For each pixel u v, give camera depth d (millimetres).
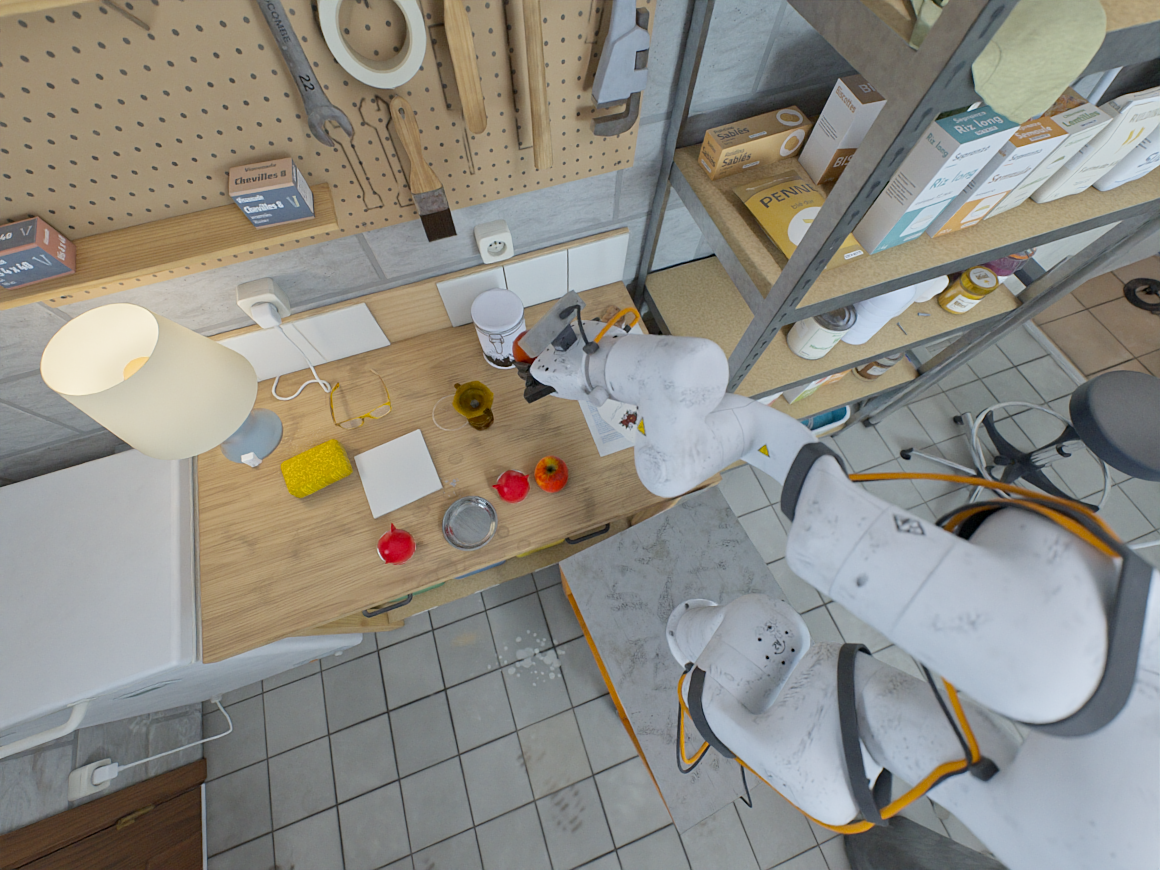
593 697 1534
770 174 830
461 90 583
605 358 460
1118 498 1816
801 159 836
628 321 1087
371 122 627
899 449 1898
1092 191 814
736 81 790
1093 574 260
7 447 966
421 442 953
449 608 1646
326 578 850
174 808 1320
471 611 1642
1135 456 1234
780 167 837
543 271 1011
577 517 897
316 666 1570
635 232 1035
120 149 559
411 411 989
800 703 427
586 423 979
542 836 1386
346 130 581
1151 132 729
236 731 1493
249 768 1453
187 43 497
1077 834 248
